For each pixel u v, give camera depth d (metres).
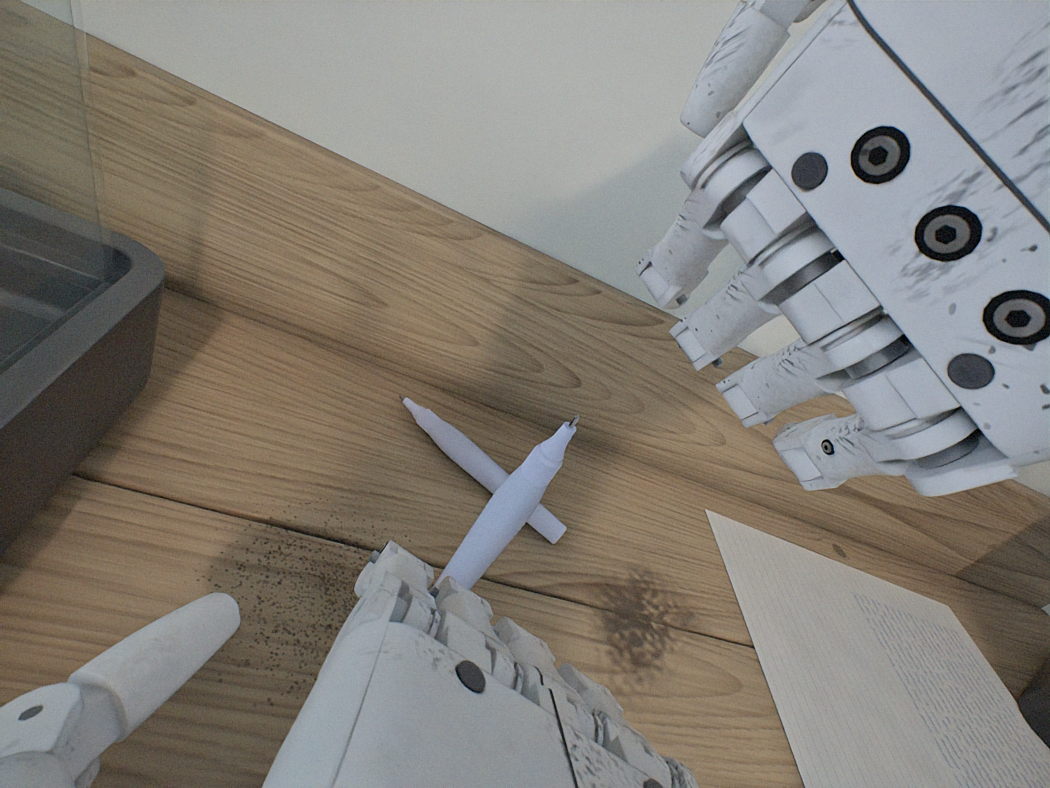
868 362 0.099
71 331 0.190
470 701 0.082
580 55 0.298
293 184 0.308
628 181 0.340
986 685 0.449
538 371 0.396
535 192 0.340
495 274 0.348
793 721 0.317
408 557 0.146
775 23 0.122
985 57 0.068
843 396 0.455
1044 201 0.069
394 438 0.336
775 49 0.126
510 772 0.074
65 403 0.188
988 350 0.080
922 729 0.367
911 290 0.085
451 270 0.345
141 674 0.094
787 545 0.465
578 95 0.309
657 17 0.289
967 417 0.094
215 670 0.201
